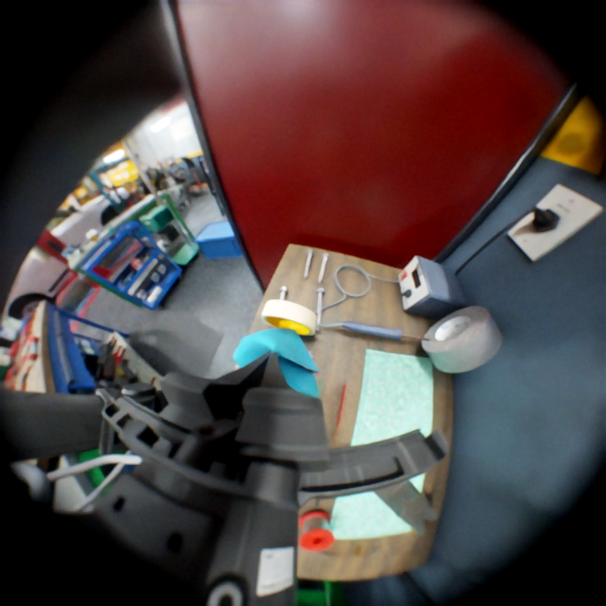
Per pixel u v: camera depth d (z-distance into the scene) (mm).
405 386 193
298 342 211
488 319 114
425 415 159
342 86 85
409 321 269
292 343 189
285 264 339
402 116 100
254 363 83
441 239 261
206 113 119
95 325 503
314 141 174
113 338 648
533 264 74
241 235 439
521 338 85
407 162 161
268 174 245
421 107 77
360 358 227
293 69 68
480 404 115
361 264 353
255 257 536
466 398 147
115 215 1425
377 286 316
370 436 151
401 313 279
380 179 207
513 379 79
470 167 111
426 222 245
